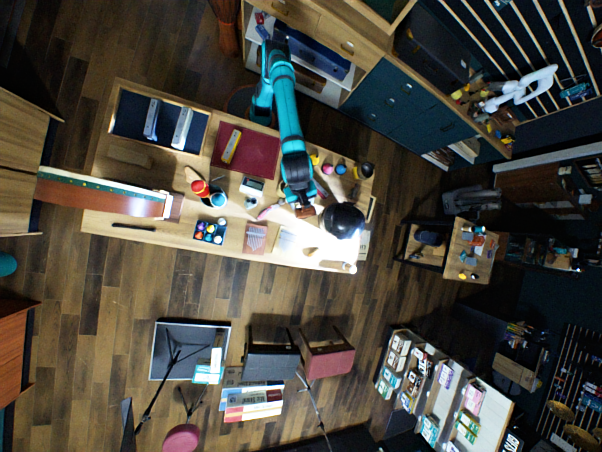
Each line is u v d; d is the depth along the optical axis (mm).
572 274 2740
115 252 1379
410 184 2404
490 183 3131
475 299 3353
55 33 1110
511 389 3675
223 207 876
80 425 1363
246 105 1228
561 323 3280
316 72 1440
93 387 1382
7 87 1050
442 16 1094
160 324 1470
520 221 3828
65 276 1270
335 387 2292
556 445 2934
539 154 2417
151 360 1462
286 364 1486
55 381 1285
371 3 1034
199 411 1713
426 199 2544
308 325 2052
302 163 399
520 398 3556
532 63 1199
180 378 1556
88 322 1344
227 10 1115
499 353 3807
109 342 1406
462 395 1539
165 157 777
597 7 814
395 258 2348
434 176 2571
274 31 1194
